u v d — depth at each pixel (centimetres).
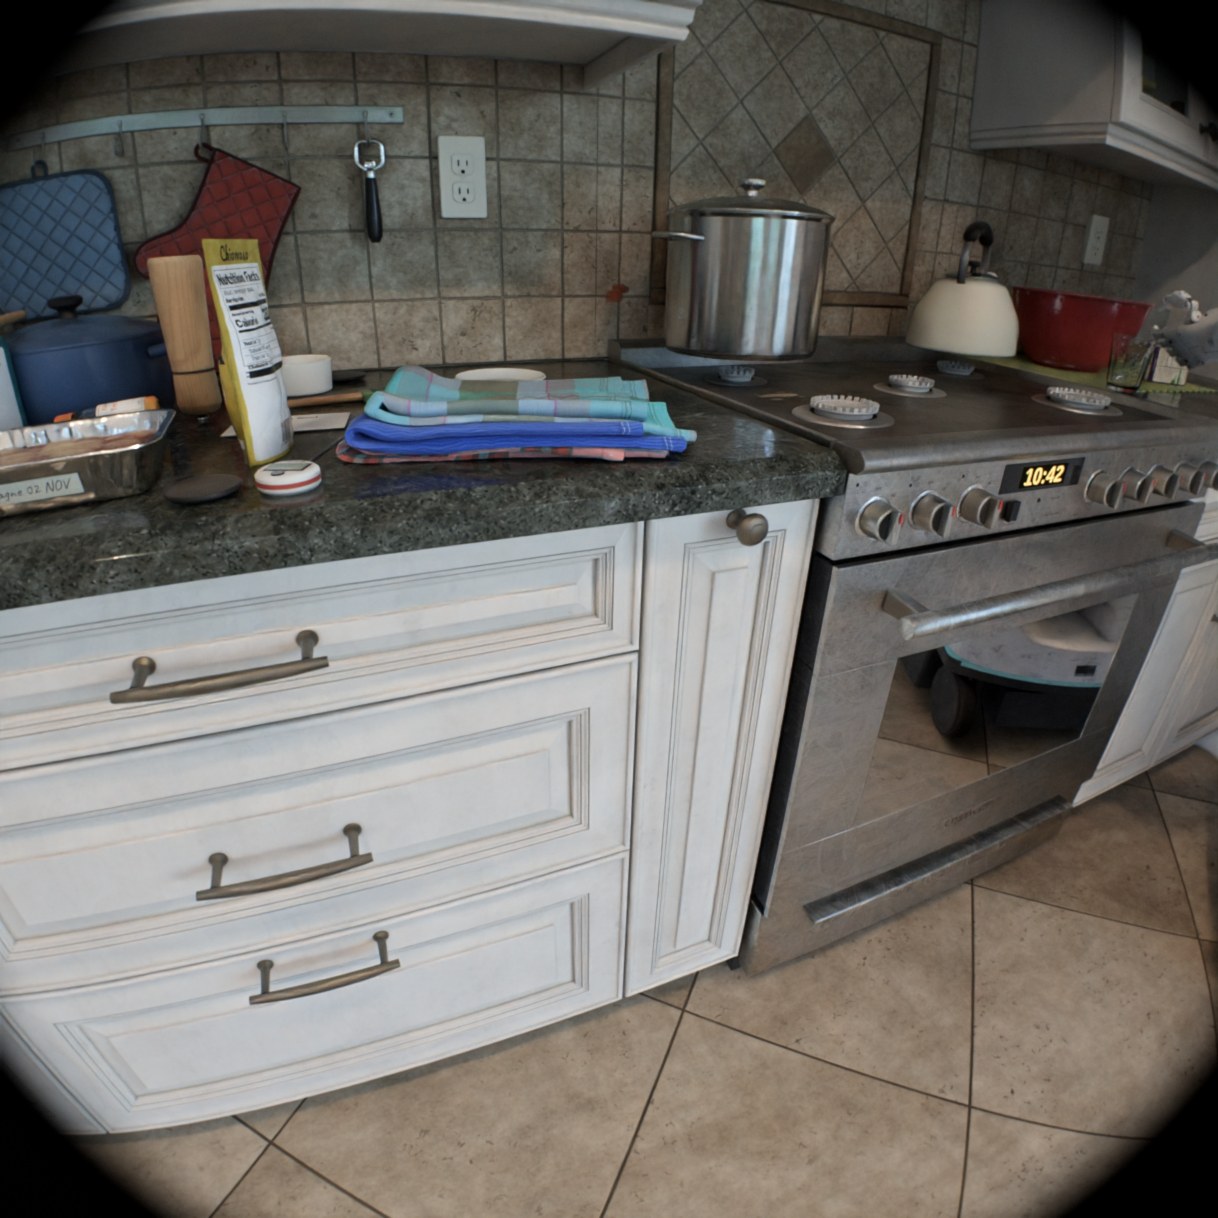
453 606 58.3
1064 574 85.5
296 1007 72.9
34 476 46.0
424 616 57.7
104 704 50.8
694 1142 86.3
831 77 108.9
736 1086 93.5
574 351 114.6
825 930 105.6
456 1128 87.2
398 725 61.9
